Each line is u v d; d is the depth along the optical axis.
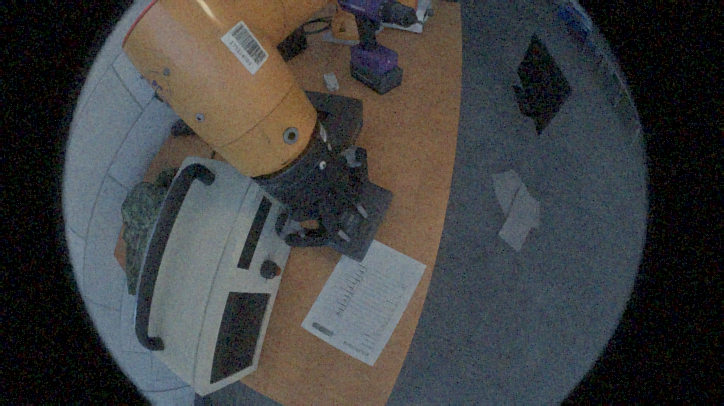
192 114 0.099
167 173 0.389
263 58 0.104
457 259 1.155
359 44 0.451
